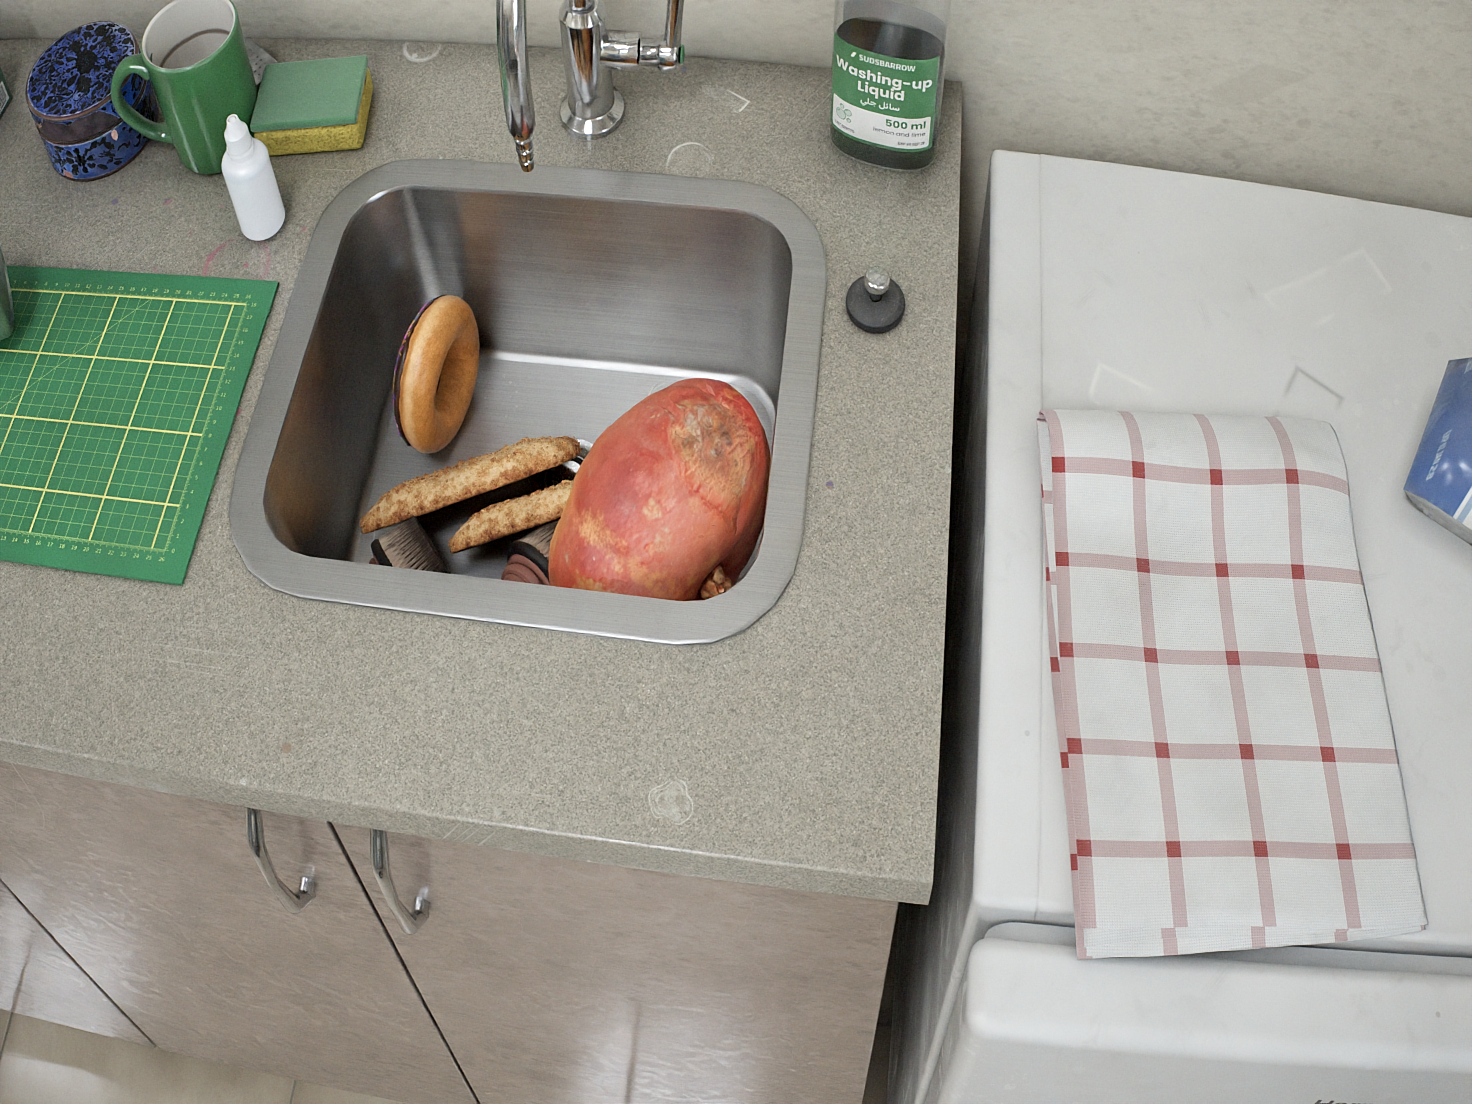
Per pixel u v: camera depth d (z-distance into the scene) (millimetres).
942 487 937
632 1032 1211
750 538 1001
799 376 978
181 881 1110
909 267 1027
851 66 1013
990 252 1052
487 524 1045
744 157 1081
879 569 909
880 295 997
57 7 1161
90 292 1032
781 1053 1201
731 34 1119
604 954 1080
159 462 956
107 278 1038
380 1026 1311
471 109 1113
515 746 856
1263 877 808
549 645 888
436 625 895
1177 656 880
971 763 903
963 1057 827
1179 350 1002
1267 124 1103
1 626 899
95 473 953
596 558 922
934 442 954
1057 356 1000
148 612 903
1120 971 798
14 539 928
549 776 846
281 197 1075
